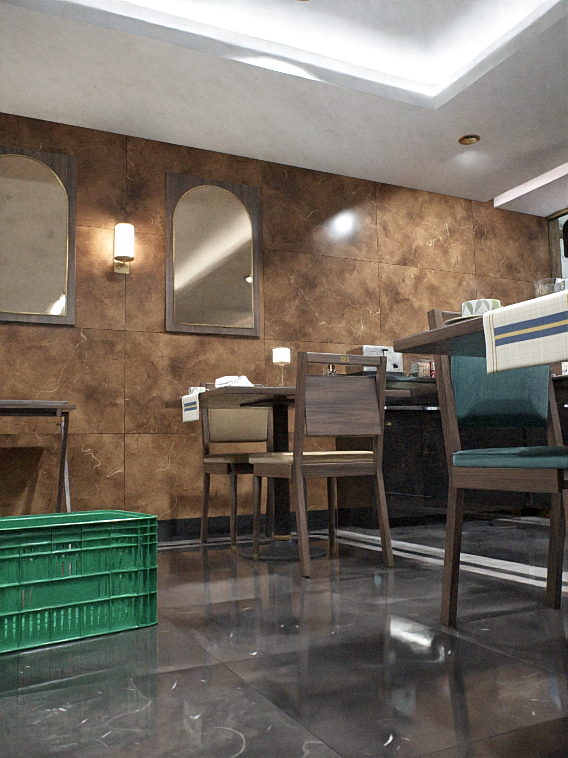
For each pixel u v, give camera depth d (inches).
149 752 42.30
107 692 53.24
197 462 159.29
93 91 140.36
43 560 67.71
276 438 126.94
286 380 171.88
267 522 149.75
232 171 171.33
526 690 51.75
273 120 154.50
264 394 108.73
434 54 145.61
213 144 165.94
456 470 70.00
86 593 70.11
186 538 150.20
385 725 45.79
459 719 46.50
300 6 128.95
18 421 142.89
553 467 58.19
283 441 126.75
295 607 81.42
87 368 150.37
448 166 181.59
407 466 165.26
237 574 104.39
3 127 147.73
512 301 209.27
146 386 155.82
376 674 56.35
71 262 150.38
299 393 104.21
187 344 161.26
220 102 146.02
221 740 43.91
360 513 164.13
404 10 130.68
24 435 143.12
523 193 198.85
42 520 80.54
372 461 112.15
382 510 109.65
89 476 148.12
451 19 133.67
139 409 154.55
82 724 46.91
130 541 73.71
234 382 126.73
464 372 73.16
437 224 199.21
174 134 160.27
